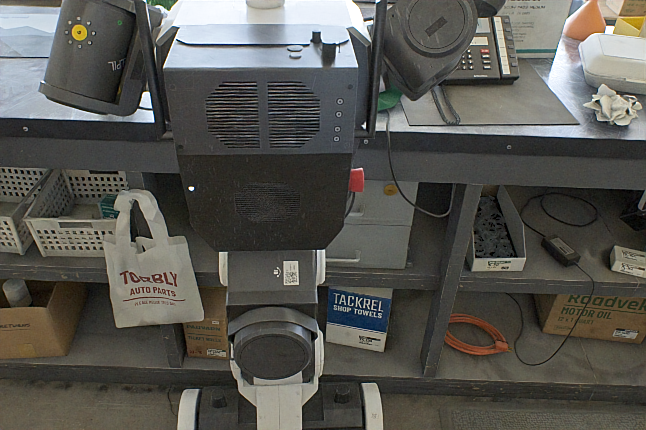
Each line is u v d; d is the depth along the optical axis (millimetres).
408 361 1876
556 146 1277
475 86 1447
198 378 1862
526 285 1630
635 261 1622
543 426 1795
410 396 1881
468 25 661
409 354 1899
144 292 1558
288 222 732
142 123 1268
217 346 1819
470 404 1854
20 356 1844
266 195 689
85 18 681
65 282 1863
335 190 686
